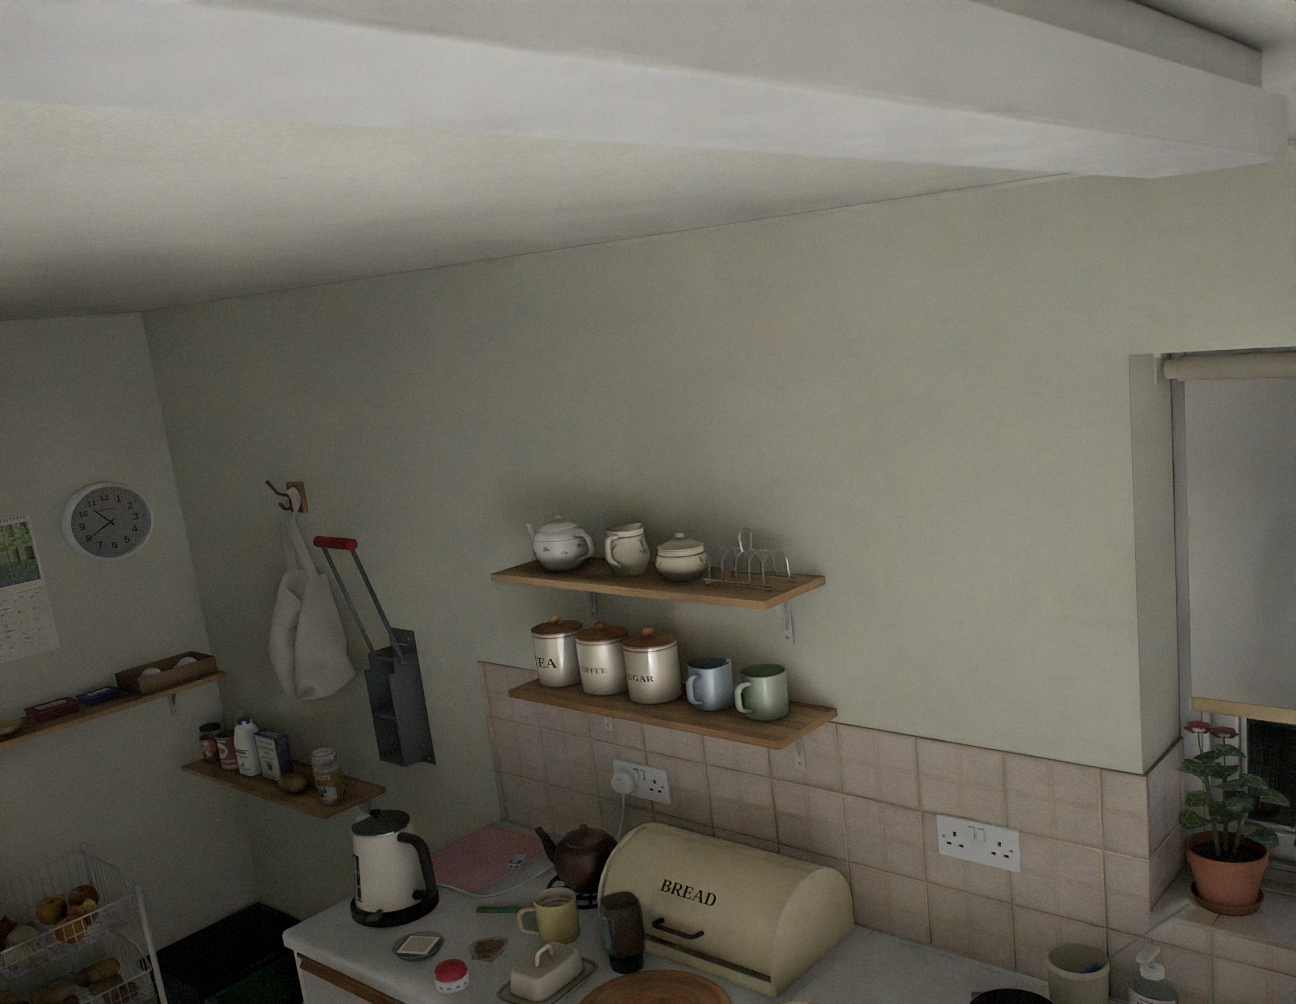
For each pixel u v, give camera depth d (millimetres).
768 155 1134
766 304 2050
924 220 1831
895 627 2039
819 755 2202
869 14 390
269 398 3087
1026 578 1865
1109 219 1658
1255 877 1805
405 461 2789
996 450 1846
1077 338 1725
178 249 1532
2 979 2917
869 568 2044
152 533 3454
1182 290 1620
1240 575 1804
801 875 2102
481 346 2530
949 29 432
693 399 2201
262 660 3428
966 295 1817
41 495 3212
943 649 1990
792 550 2139
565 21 285
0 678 3155
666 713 2204
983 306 1804
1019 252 1749
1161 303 1641
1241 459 1764
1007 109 472
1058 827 1925
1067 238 1701
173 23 224
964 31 441
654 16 309
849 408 1995
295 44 248
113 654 3383
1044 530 1827
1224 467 1781
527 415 2491
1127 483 1729
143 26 224
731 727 2099
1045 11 532
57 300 2421
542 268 2364
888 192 1701
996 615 1913
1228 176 1551
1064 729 1884
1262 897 1833
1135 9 619
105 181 903
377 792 3153
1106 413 1724
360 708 3161
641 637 2288
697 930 2124
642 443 2306
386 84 296
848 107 402
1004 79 469
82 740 3328
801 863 2144
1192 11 662
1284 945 1736
